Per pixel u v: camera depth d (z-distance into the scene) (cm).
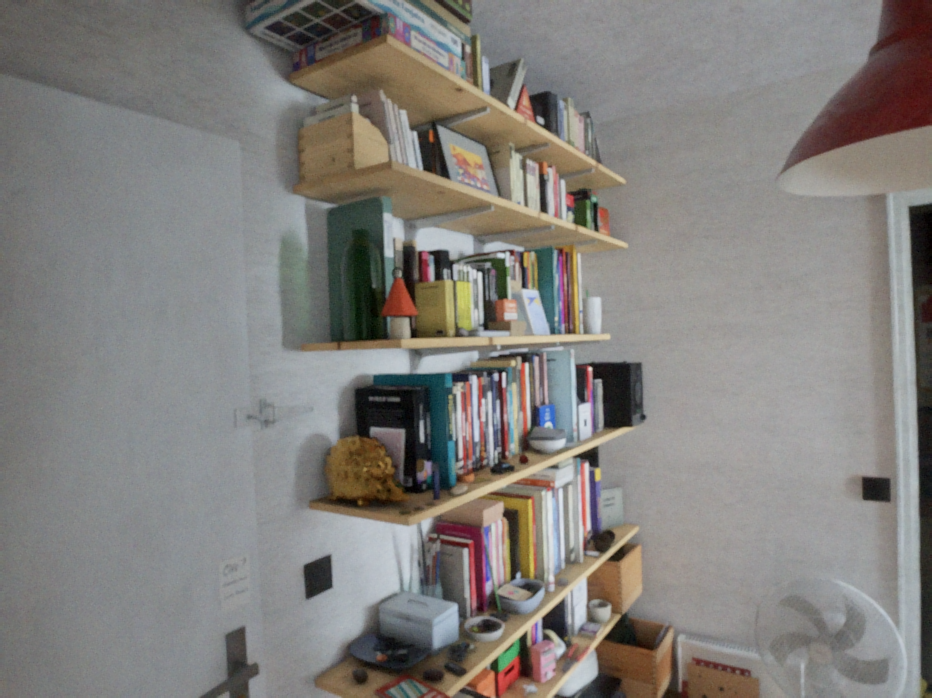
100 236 98.2
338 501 133.2
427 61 128.4
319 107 134.9
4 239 86.6
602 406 226.7
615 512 235.4
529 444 189.0
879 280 191.2
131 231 102.6
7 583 85.4
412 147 143.6
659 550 233.0
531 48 176.9
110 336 99.2
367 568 151.3
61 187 93.4
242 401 120.3
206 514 112.7
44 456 90.2
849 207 195.2
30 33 91.5
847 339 196.7
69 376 93.6
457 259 175.7
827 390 200.3
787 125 204.4
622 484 240.5
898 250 187.6
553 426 197.6
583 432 203.2
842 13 161.2
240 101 124.1
